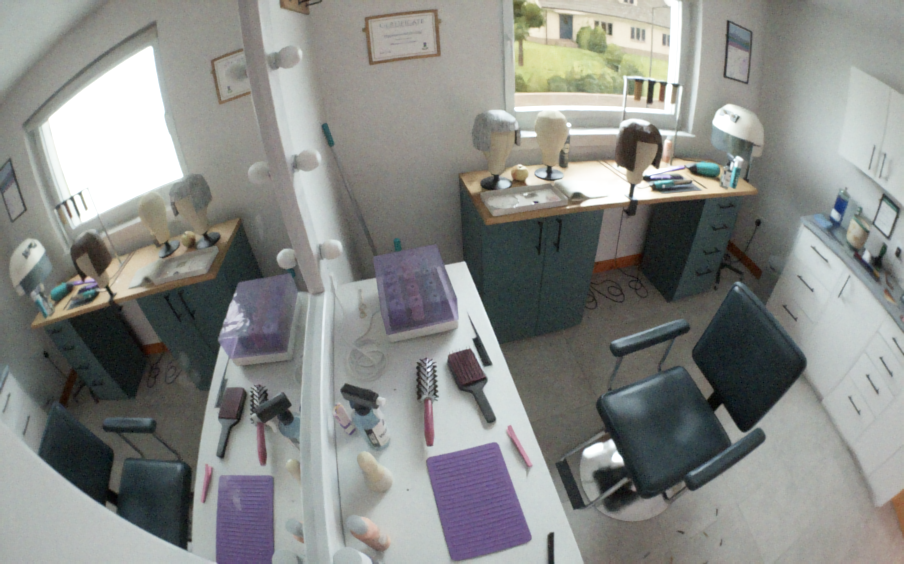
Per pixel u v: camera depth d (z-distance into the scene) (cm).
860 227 109.3
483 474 73.9
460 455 77.8
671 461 101.2
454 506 68.2
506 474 73.5
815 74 124.0
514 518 65.1
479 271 177.7
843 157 126.0
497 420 84.9
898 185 72.6
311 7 120.5
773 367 86.0
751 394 94.5
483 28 144.8
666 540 113.0
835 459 106.7
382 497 70.3
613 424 118.5
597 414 171.8
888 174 79.1
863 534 55.0
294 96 94.4
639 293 238.5
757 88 183.2
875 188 102.9
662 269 229.7
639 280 247.0
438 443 80.9
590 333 214.7
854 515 70.3
